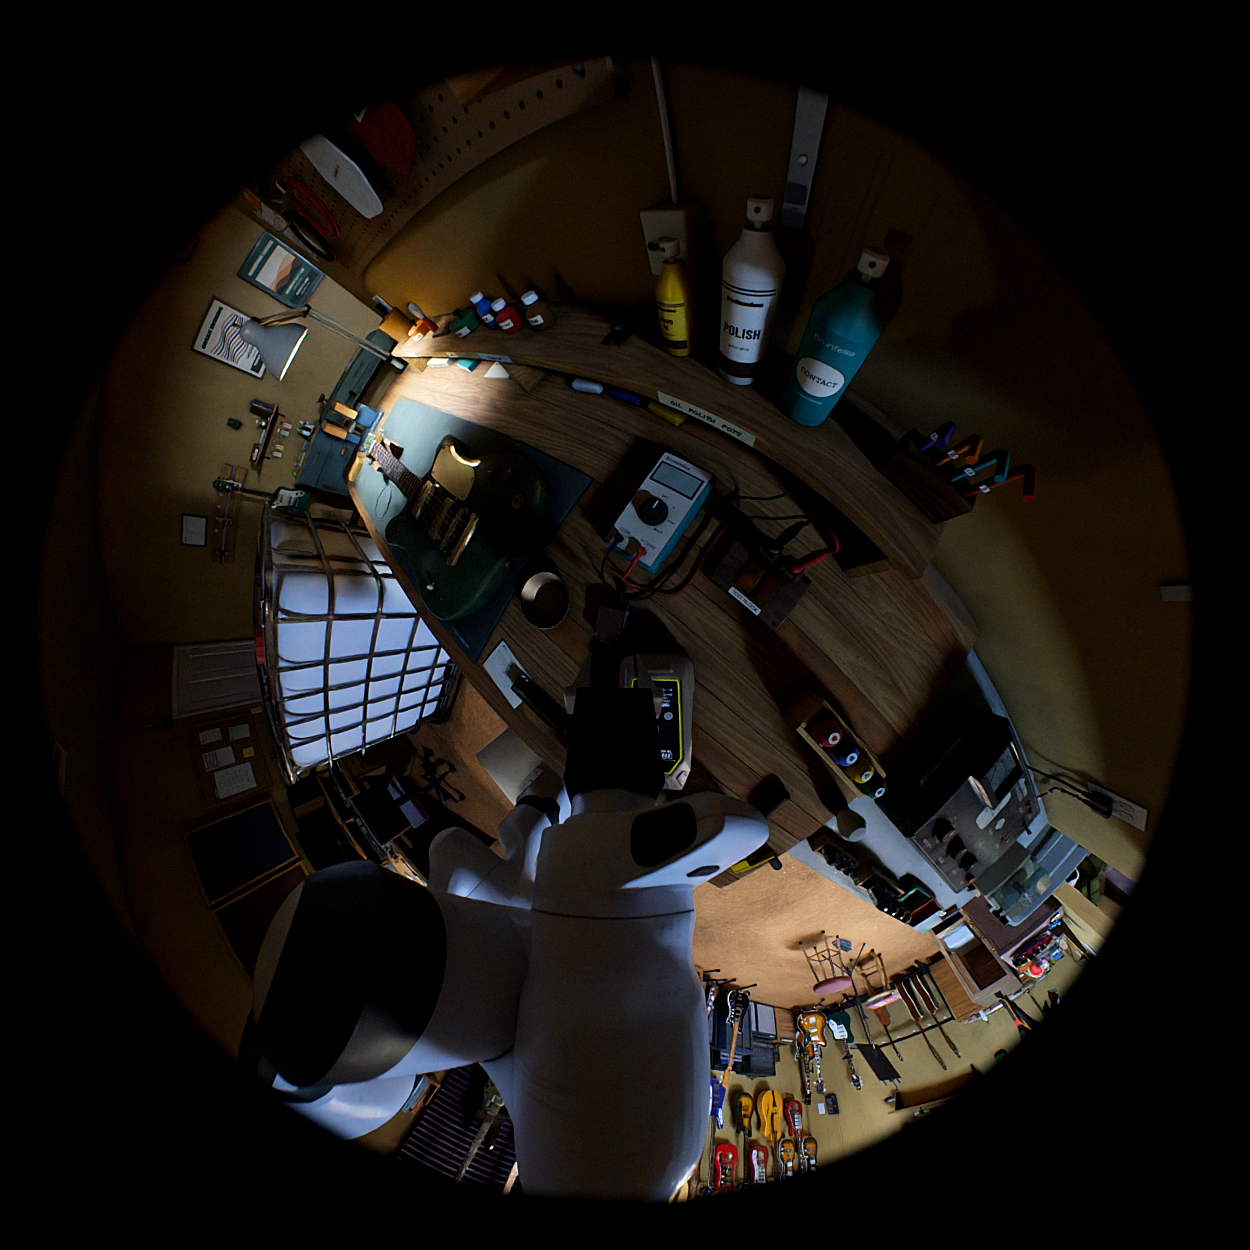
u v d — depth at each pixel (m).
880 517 0.155
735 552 0.303
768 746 0.313
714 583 0.321
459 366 0.447
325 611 0.607
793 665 0.301
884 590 0.252
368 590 0.776
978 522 0.119
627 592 0.361
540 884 0.085
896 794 0.244
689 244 0.082
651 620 0.354
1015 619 0.119
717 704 0.333
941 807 0.160
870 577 0.259
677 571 0.340
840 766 0.238
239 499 0.840
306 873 0.696
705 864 0.077
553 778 0.616
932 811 0.168
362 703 0.913
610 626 0.348
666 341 0.179
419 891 0.067
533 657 0.410
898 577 0.243
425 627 1.125
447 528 0.393
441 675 1.470
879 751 0.257
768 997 1.002
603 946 0.055
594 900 0.071
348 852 1.089
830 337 0.076
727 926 1.173
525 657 0.415
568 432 0.373
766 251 0.051
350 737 0.910
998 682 0.183
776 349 0.162
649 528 0.311
